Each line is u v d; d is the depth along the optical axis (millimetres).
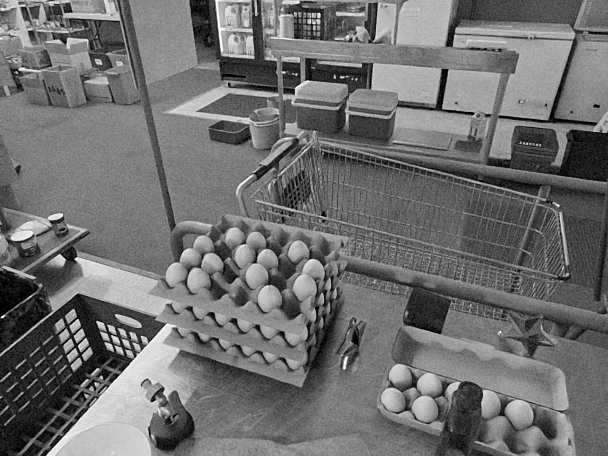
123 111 4980
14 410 1096
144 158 3862
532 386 793
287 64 5161
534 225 1646
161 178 1247
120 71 5250
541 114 4456
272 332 774
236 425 738
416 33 4472
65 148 4074
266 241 906
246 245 846
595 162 3125
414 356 853
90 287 2399
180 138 4257
